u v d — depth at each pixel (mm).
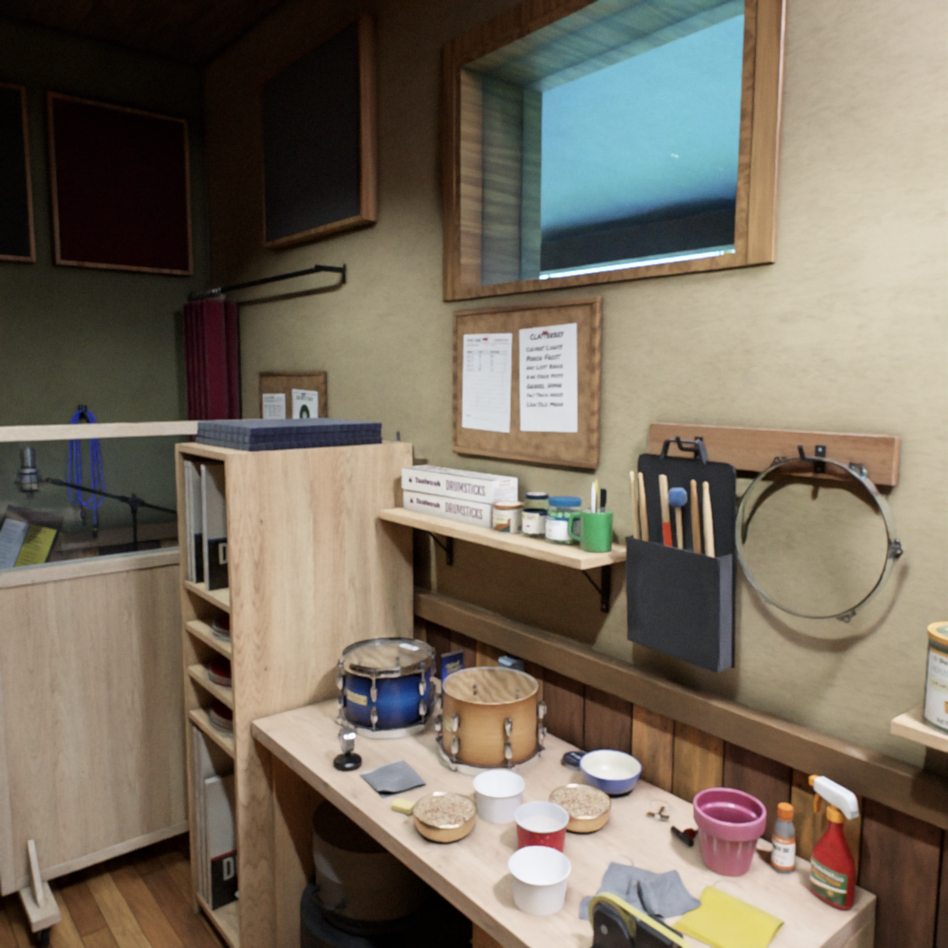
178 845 3099
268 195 3273
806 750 1596
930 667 1318
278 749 2177
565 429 2101
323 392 3106
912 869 1496
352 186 2765
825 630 1599
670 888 1553
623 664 1998
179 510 2544
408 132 2582
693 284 1784
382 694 2196
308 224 3027
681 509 1763
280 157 3167
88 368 3652
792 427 1624
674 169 3426
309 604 2408
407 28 2548
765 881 1584
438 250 2502
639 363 1917
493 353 2305
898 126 1428
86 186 3527
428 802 1775
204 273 3945
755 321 1672
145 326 3793
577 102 3011
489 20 2229
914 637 1467
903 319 1444
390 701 2200
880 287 1471
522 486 2273
